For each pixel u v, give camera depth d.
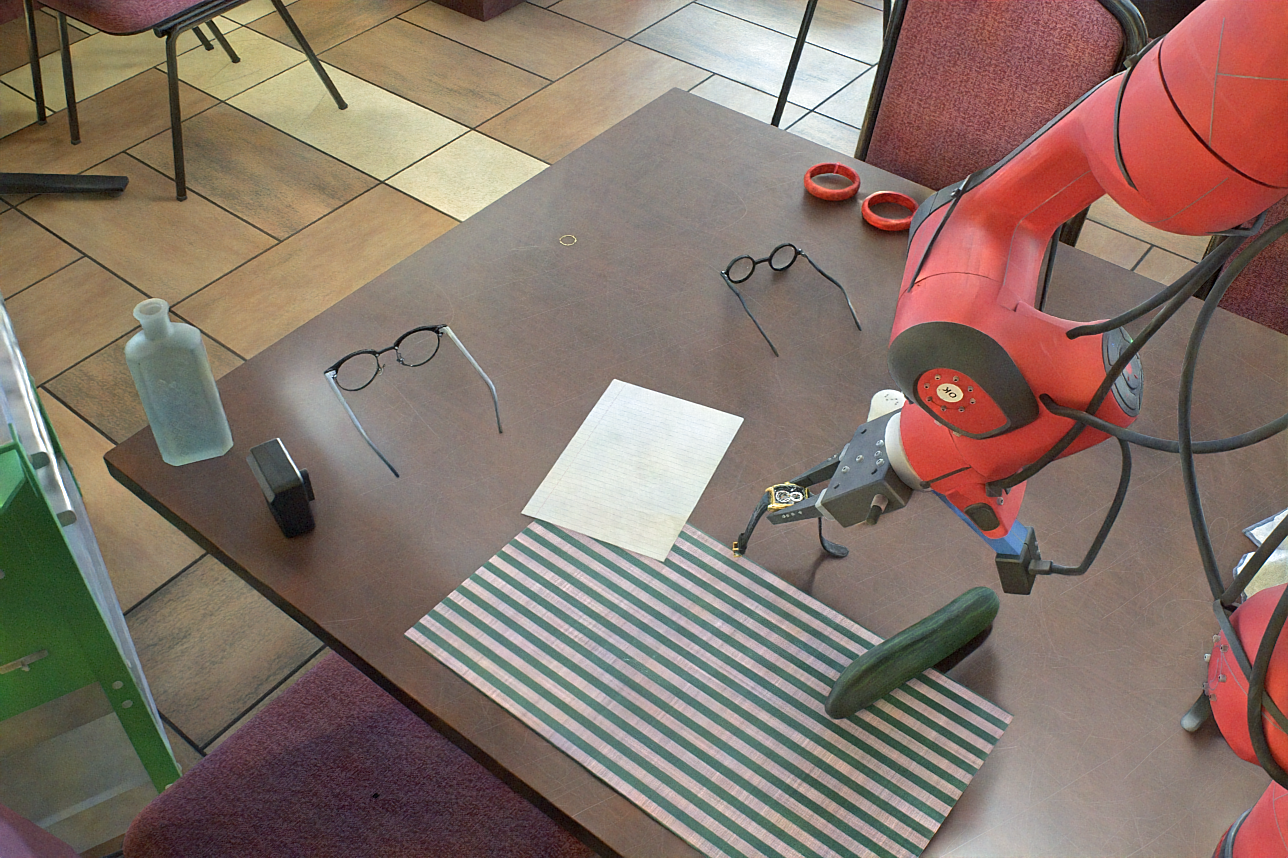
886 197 1.568
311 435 1.271
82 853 1.731
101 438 2.328
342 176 2.968
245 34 3.493
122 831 1.673
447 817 1.264
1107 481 1.229
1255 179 0.652
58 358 2.492
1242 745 0.649
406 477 1.229
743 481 1.227
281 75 3.321
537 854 1.245
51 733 1.501
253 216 2.849
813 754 1.007
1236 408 1.306
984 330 0.833
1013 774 0.996
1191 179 0.660
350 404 1.304
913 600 1.122
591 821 0.966
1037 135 0.842
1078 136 0.769
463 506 1.202
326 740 1.327
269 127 3.129
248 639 2.000
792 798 0.979
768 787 0.986
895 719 1.031
